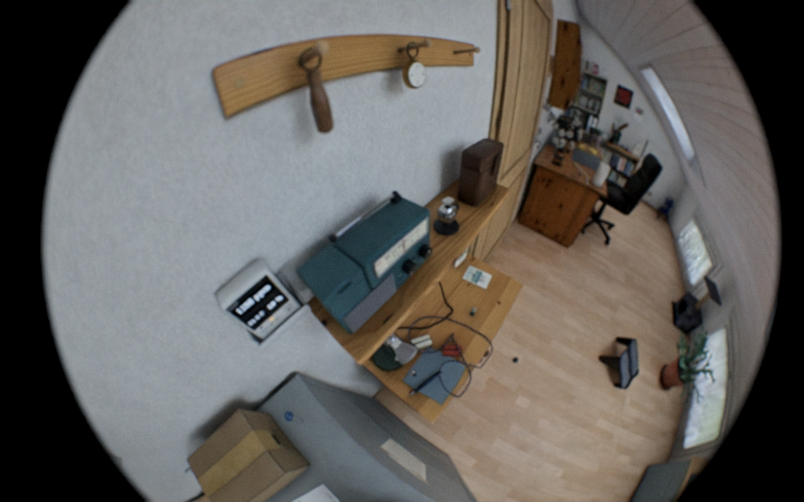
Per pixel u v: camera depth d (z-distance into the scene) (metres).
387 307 0.375
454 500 0.260
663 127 1.575
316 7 0.148
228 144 0.173
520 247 1.989
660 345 1.006
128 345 0.098
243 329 0.284
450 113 0.472
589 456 0.650
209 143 0.154
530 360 1.261
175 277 0.167
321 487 0.233
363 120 0.307
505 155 0.905
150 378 0.127
